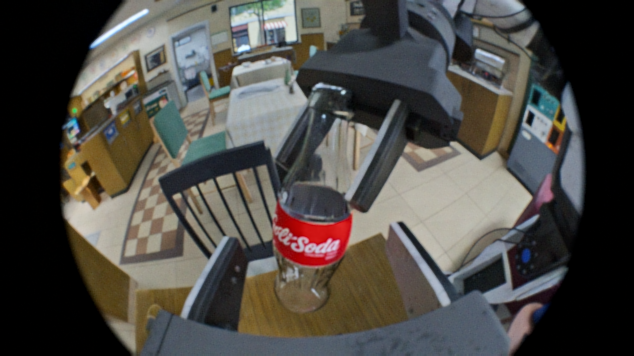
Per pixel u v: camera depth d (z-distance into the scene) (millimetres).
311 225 102
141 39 2287
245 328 286
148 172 1995
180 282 959
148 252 1092
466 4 197
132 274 878
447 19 107
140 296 272
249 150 544
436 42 96
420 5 102
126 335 441
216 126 2766
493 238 1058
